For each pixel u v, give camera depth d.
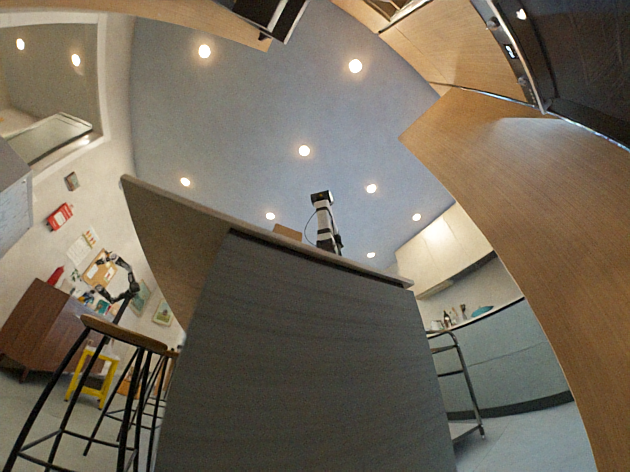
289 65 1.244
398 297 0.582
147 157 1.677
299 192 2.218
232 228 0.414
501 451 0.458
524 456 0.342
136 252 2.357
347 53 1.189
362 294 0.502
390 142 1.778
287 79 1.327
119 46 0.748
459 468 0.462
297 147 1.803
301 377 0.281
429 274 2.335
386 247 3.083
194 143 1.657
